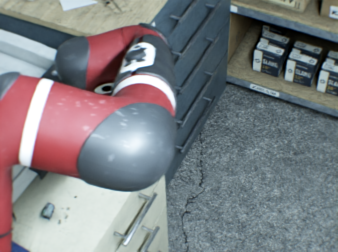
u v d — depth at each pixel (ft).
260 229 7.200
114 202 4.554
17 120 2.126
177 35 5.980
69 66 3.419
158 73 2.691
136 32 3.351
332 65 7.960
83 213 4.493
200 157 7.962
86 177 2.211
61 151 2.157
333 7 7.105
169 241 7.126
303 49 8.184
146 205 4.931
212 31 7.008
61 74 3.466
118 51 3.405
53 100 2.166
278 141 8.108
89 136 2.140
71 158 2.171
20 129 2.127
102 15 5.176
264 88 8.335
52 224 4.433
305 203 7.428
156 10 5.238
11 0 5.374
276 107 8.526
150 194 5.341
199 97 6.908
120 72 2.797
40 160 2.189
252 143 8.097
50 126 2.135
